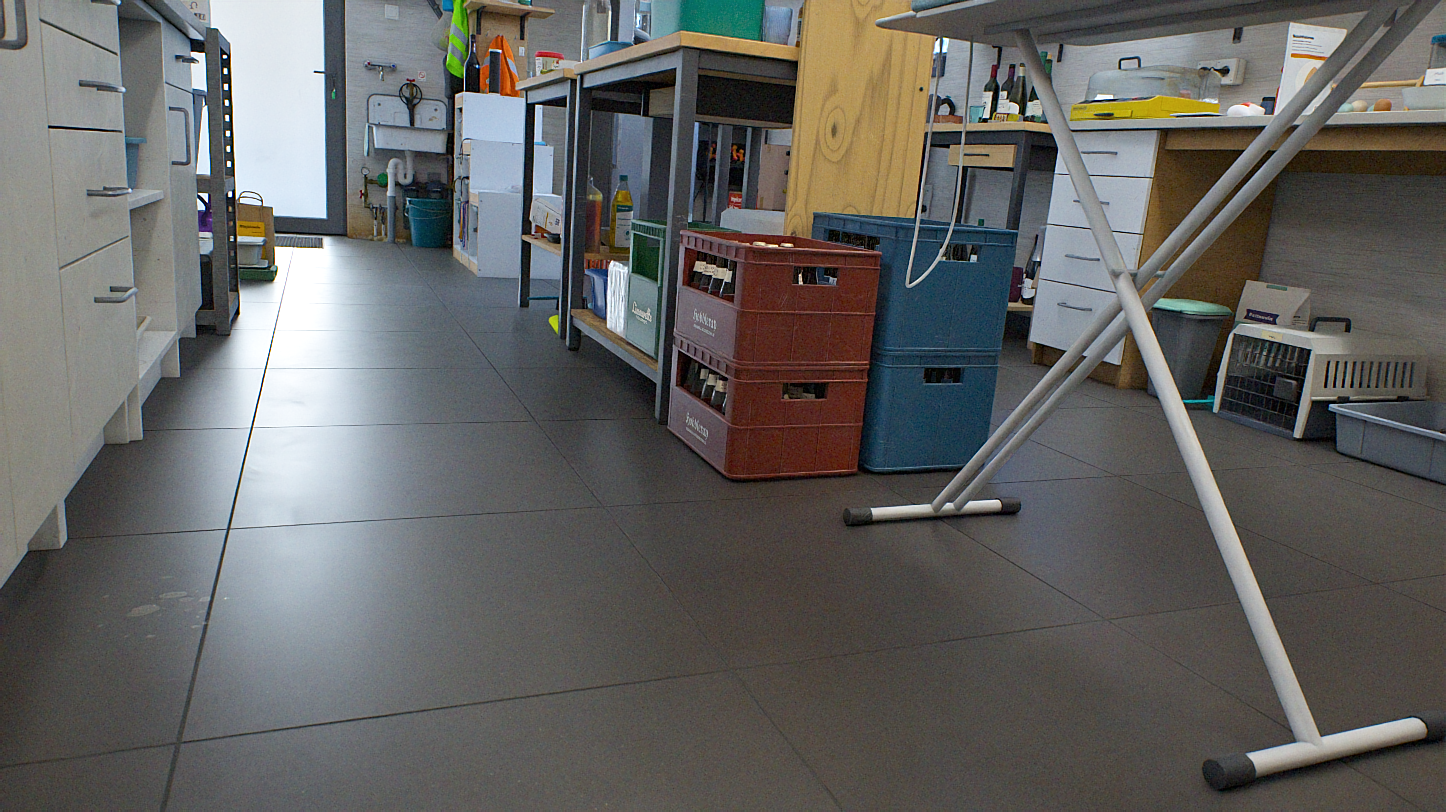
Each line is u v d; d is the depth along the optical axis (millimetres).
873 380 2049
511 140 5485
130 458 1804
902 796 979
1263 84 3374
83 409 1451
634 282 2523
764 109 2798
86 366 1474
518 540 1561
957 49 4981
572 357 3077
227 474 1760
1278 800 1023
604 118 6564
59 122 1344
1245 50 3437
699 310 2072
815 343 1932
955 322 2046
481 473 1877
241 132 6277
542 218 3910
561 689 1128
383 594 1334
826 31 2228
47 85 1287
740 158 7109
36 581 1292
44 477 1243
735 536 1653
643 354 2464
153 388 2308
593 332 2911
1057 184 3496
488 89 5654
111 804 877
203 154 6226
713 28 2214
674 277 2257
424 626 1253
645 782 969
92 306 1520
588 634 1266
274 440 1981
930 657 1277
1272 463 2438
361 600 1311
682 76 2152
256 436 1999
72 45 1423
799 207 2308
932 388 2065
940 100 4925
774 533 1681
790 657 1247
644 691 1138
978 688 1207
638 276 2490
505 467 1925
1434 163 2839
